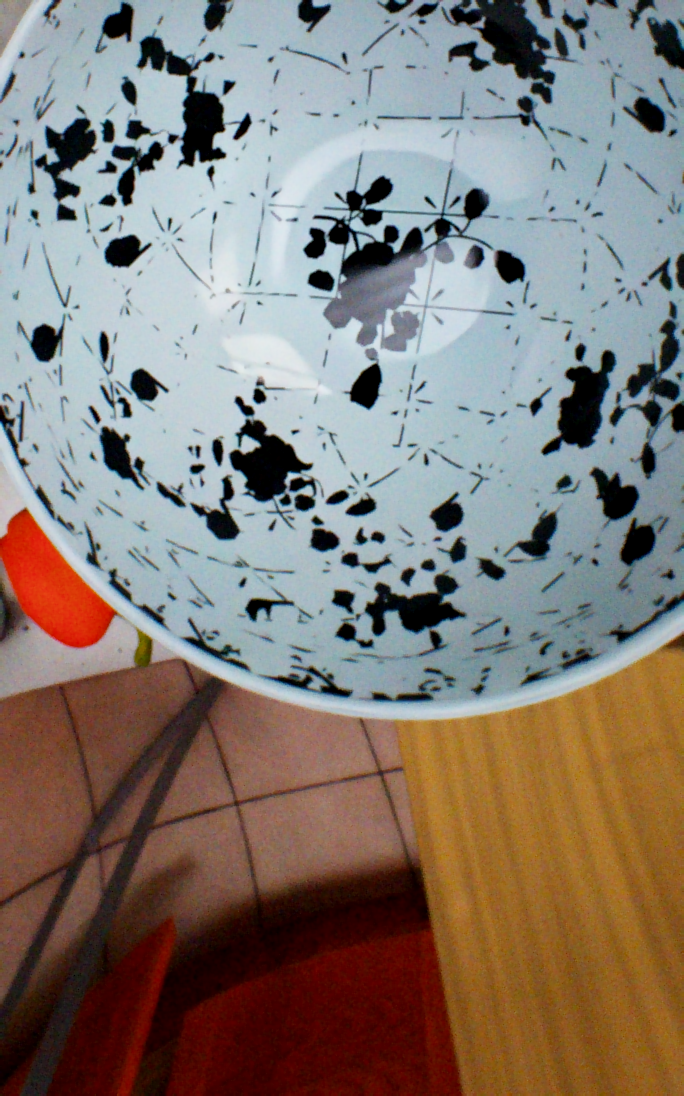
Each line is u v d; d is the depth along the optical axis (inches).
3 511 16.56
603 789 13.23
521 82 11.95
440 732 13.91
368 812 51.19
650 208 10.88
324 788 51.95
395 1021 44.36
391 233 13.49
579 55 10.84
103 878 56.34
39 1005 57.26
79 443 10.79
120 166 12.15
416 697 8.51
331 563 11.21
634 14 9.41
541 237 12.65
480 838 13.80
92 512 10.17
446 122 13.02
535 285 12.73
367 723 51.01
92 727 56.52
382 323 13.58
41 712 57.62
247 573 10.75
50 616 13.00
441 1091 42.30
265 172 13.74
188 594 9.96
